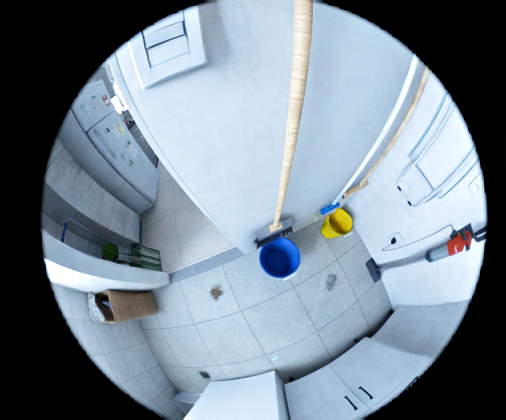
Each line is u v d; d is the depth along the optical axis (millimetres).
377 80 102
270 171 296
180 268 931
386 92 130
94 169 392
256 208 423
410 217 475
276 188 372
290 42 57
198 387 364
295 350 631
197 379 427
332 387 219
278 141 225
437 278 236
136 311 494
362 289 808
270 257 975
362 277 855
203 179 226
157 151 132
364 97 157
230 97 120
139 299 599
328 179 474
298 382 381
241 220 449
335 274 893
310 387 293
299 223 879
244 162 239
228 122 154
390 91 123
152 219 1148
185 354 564
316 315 759
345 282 855
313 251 988
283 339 686
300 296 838
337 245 1000
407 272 527
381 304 706
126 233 772
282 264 949
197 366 515
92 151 285
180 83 73
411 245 491
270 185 346
